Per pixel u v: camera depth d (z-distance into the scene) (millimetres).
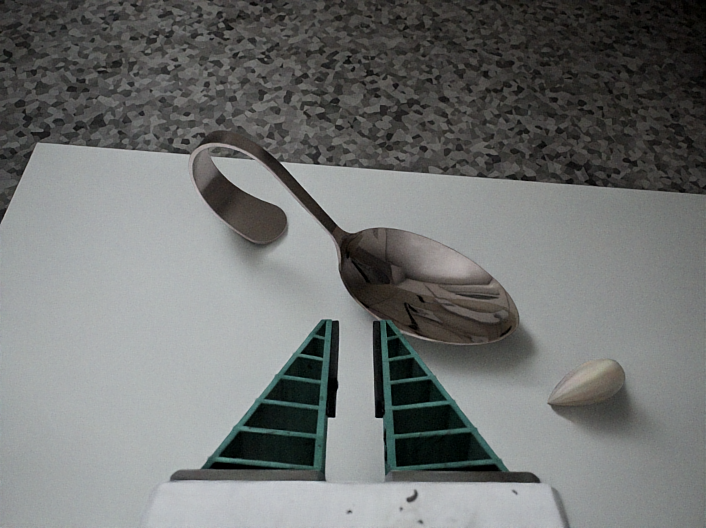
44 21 288
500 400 198
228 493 93
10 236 221
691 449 194
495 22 308
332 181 243
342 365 202
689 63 299
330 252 225
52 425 186
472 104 275
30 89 264
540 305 218
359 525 89
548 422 195
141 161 243
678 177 259
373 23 302
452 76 284
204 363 199
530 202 243
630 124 274
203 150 212
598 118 275
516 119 272
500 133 267
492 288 212
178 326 206
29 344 199
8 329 202
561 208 243
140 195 234
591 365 193
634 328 216
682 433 196
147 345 202
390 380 157
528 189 247
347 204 237
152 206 232
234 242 225
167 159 244
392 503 92
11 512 173
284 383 148
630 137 270
